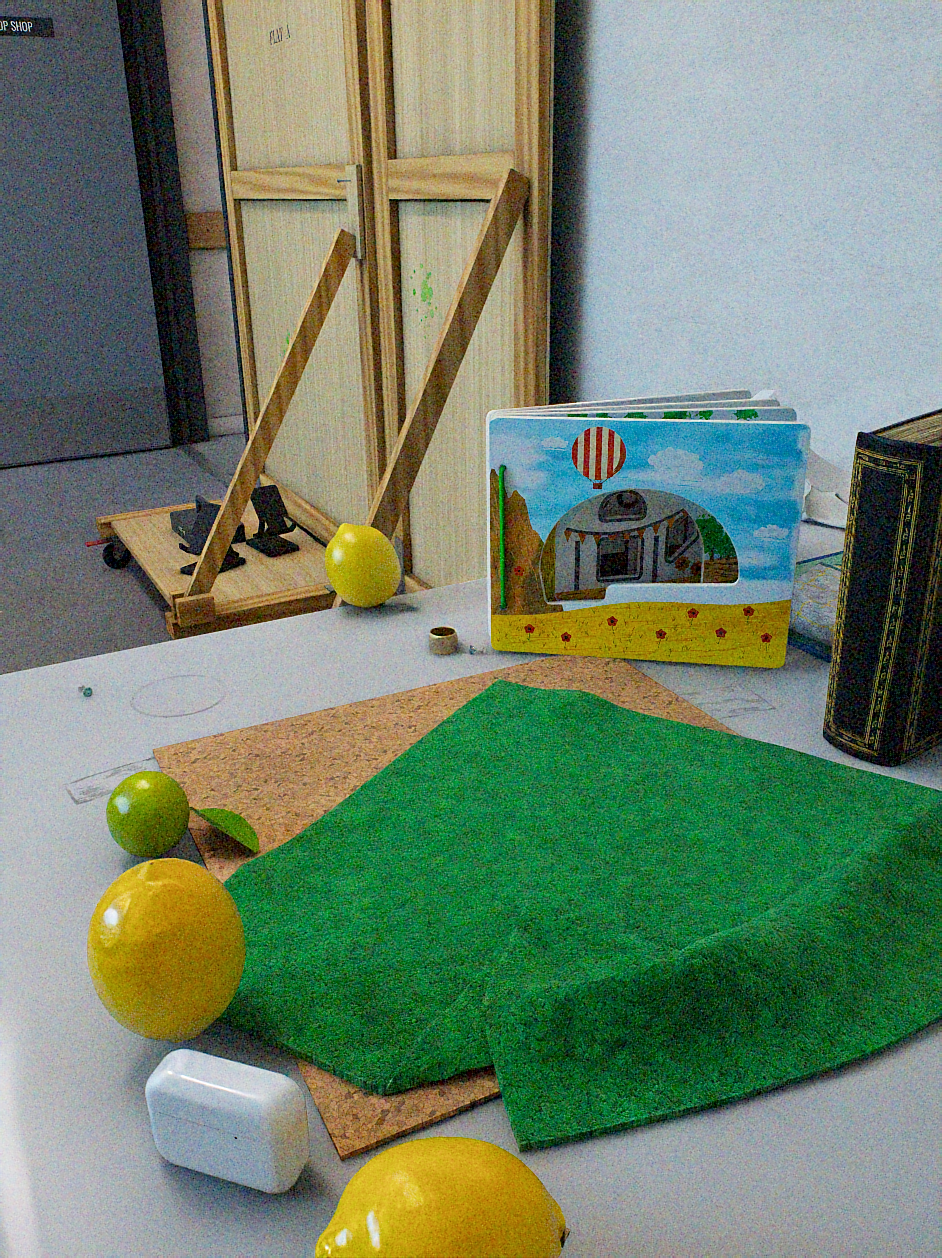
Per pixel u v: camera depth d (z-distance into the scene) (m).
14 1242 0.361
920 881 0.516
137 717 0.721
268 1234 0.362
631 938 0.474
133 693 0.756
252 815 0.599
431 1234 0.300
